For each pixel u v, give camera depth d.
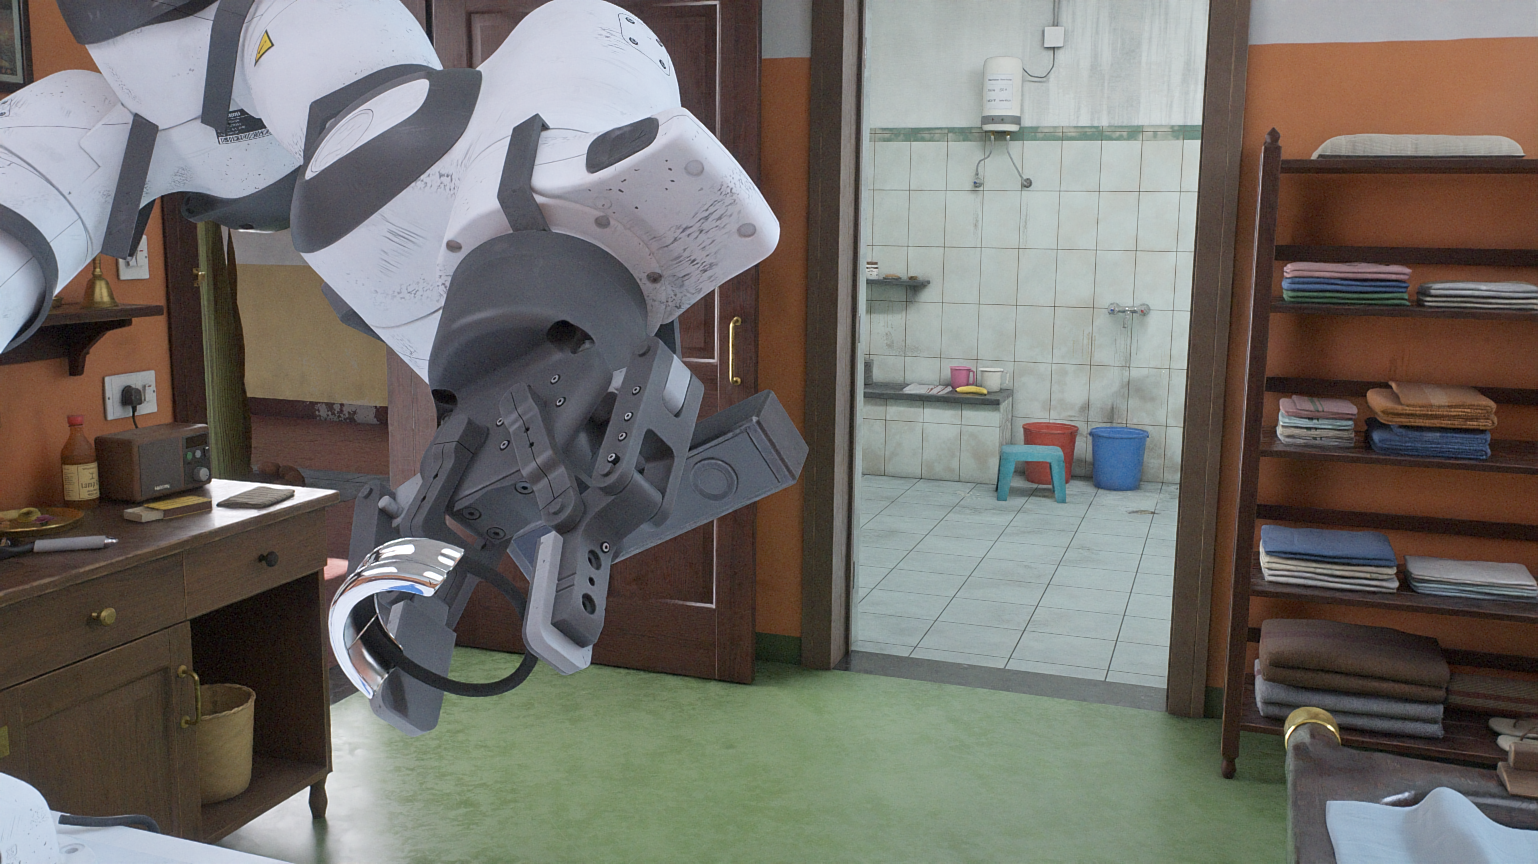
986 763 3.338
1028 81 6.865
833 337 3.850
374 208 0.549
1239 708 3.222
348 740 3.432
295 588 2.937
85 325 2.717
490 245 0.474
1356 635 3.305
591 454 0.431
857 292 3.975
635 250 0.493
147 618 2.423
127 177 0.866
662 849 2.866
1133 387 6.905
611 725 3.555
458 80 0.563
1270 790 3.201
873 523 5.927
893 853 2.861
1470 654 3.385
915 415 6.911
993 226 7.024
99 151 0.862
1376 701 3.160
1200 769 3.318
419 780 3.197
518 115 0.529
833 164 3.776
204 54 0.837
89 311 2.564
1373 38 3.290
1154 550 5.507
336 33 0.735
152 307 2.712
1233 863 2.836
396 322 0.588
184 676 2.520
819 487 3.932
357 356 8.478
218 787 2.781
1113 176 6.786
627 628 3.968
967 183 7.036
